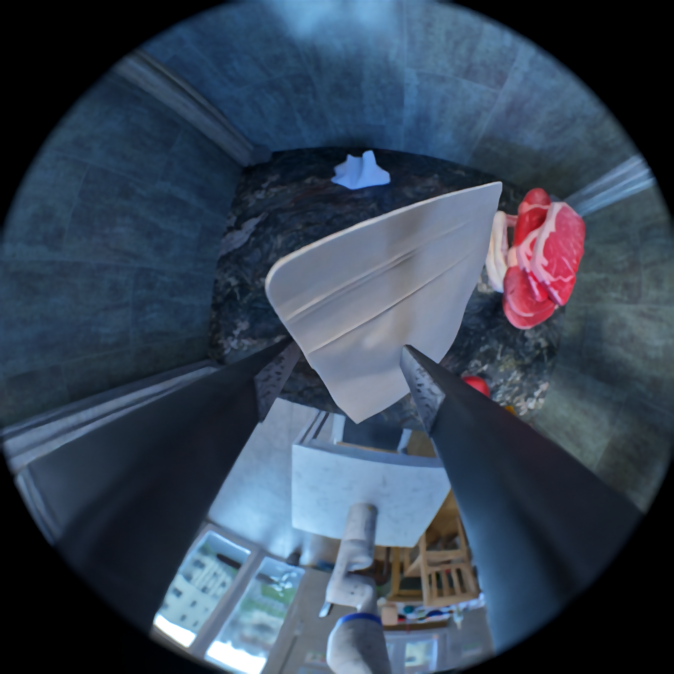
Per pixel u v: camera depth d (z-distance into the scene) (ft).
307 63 0.427
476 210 0.254
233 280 1.487
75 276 0.435
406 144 1.035
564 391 0.919
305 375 1.463
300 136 1.099
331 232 1.307
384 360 0.356
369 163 1.053
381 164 1.171
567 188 0.645
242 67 0.388
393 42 0.250
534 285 0.738
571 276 0.601
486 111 0.491
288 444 4.965
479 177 1.038
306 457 1.785
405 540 1.740
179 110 0.514
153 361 1.059
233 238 1.449
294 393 1.498
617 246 0.416
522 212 0.761
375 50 0.318
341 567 0.997
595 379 0.640
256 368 0.197
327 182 1.262
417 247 0.235
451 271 0.309
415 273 0.267
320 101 0.732
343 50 0.337
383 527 1.759
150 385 0.945
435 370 0.223
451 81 0.394
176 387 1.173
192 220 1.110
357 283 0.223
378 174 1.131
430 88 0.490
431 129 0.814
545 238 0.617
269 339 1.483
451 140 0.849
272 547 6.113
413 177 1.146
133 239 0.727
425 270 0.274
